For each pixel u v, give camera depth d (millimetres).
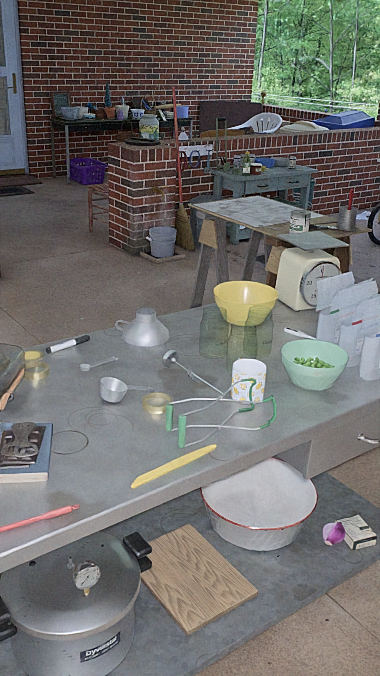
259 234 4441
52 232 6059
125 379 1631
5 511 1163
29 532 1117
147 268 5212
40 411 1477
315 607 2129
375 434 1665
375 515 2172
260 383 1521
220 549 1999
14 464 1251
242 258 5549
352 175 7078
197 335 1891
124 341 1835
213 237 4055
